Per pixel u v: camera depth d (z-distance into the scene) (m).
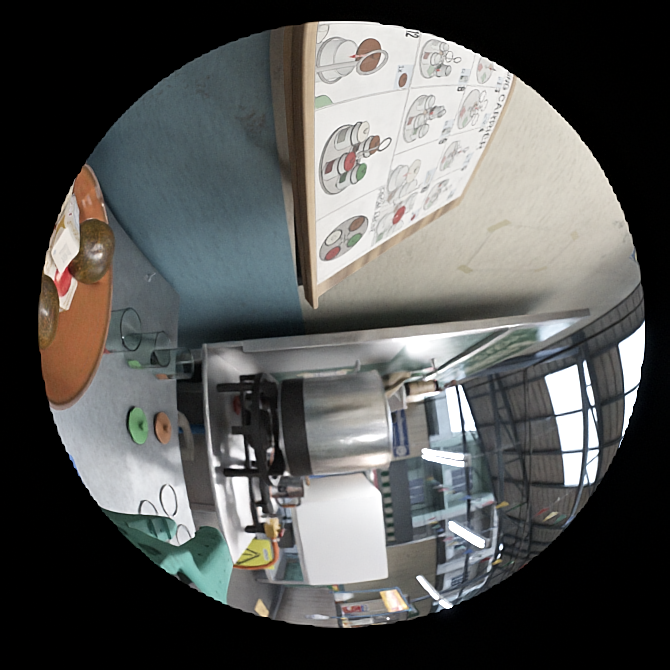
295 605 2.659
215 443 0.703
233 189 0.432
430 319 1.178
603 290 1.060
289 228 0.557
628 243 0.582
